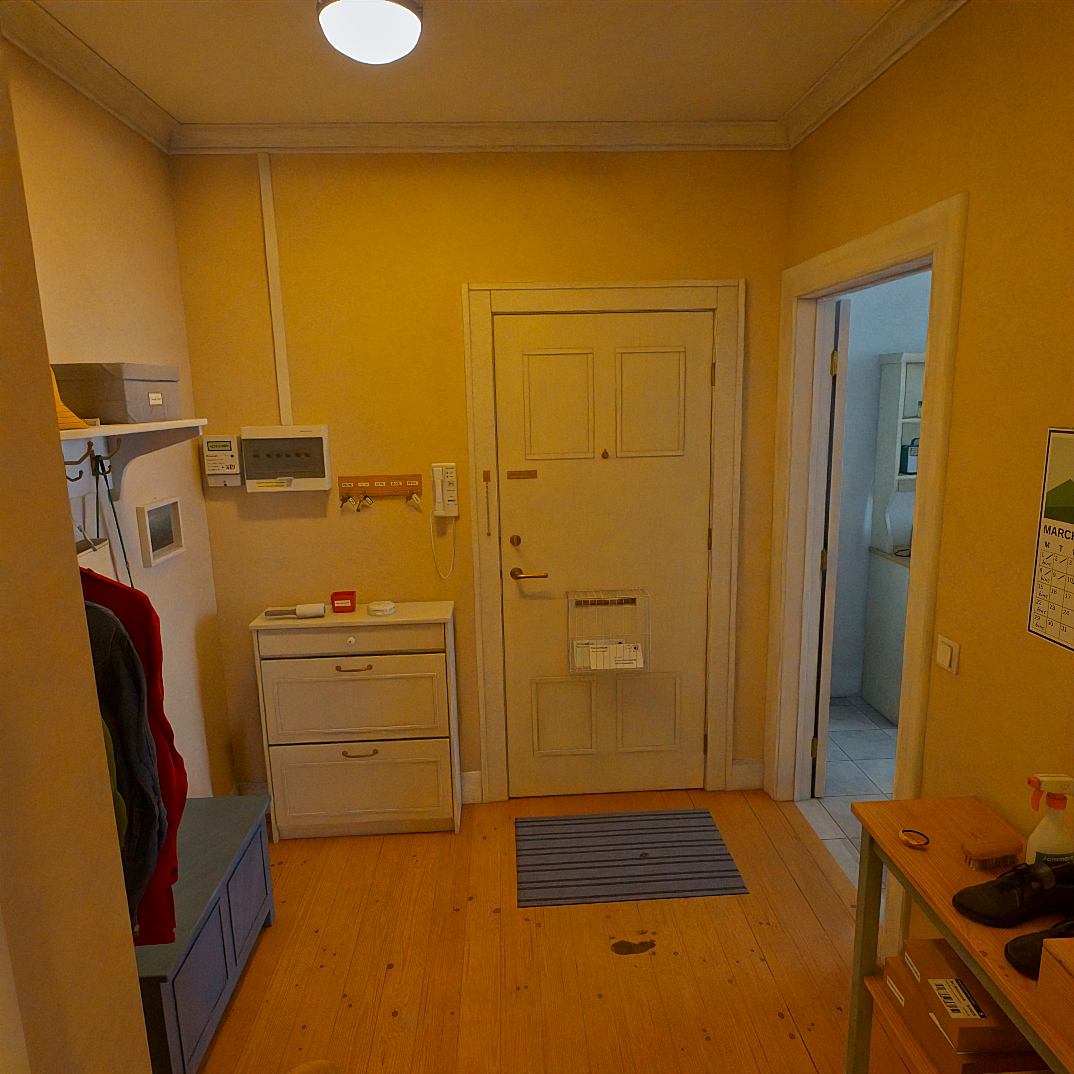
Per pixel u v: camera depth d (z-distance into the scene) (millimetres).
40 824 575
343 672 2831
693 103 2507
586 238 2814
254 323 2807
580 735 3198
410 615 2839
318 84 2287
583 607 3100
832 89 2365
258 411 2869
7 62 1814
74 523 2033
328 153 2706
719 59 2176
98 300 2192
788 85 2375
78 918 621
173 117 2525
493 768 3186
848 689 4215
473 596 3054
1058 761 1526
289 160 2707
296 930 2468
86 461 2070
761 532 3069
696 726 3220
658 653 3147
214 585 2988
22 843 553
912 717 2033
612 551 3052
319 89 2324
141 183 2481
